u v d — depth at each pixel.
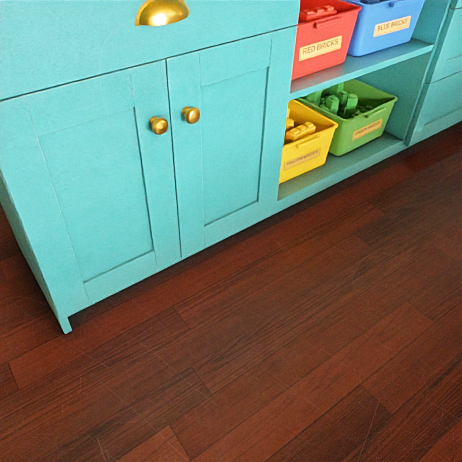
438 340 1.017
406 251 1.236
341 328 1.043
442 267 1.190
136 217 0.946
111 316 1.072
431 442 0.846
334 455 0.829
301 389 0.928
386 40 1.235
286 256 1.223
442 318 1.063
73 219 0.850
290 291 1.128
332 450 0.835
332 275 1.169
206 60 0.818
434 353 0.991
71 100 0.707
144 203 0.937
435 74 1.344
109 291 1.014
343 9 1.132
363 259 1.213
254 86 0.937
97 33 0.672
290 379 0.945
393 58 1.206
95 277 0.966
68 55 0.665
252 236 1.285
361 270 1.182
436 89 1.400
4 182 0.737
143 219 0.961
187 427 0.869
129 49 0.717
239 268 1.189
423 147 1.653
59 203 0.811
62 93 0.692
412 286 1.140
